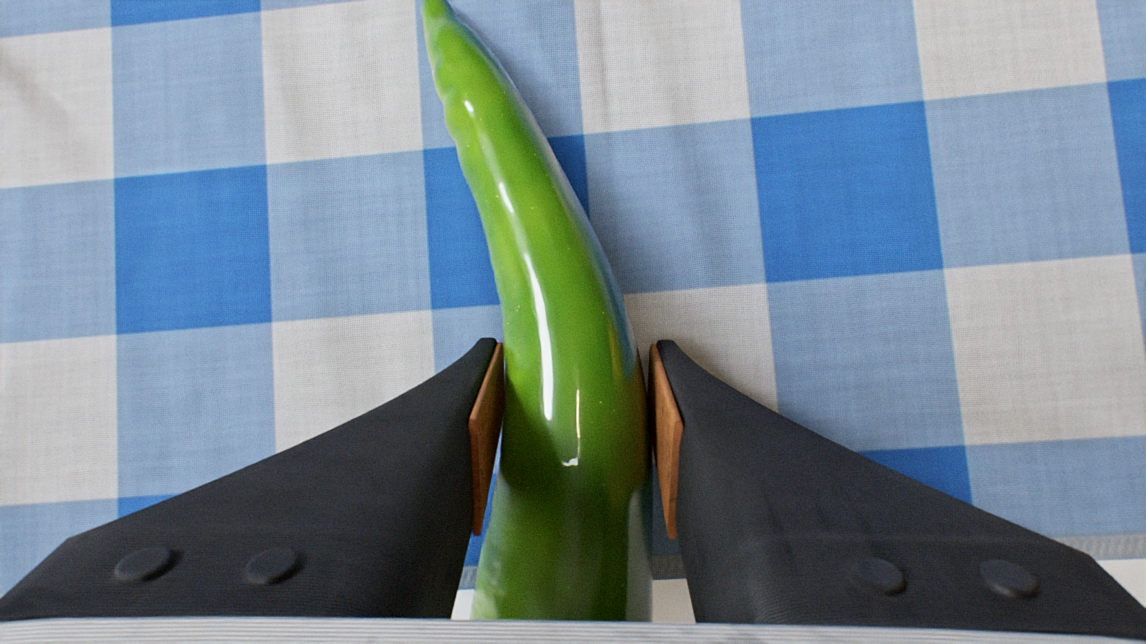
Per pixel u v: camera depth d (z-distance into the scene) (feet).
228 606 0.198
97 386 0.501
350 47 0.507
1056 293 0.454
